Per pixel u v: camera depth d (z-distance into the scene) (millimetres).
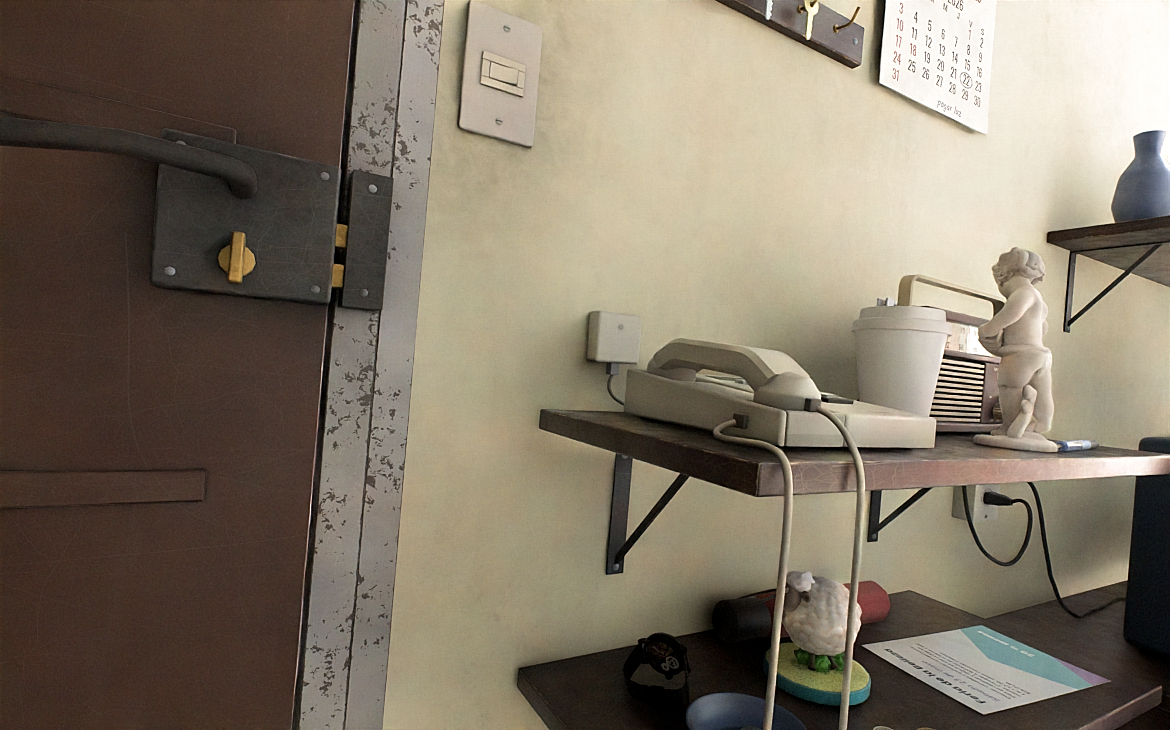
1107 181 1173
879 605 729
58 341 394
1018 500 890
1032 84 1013
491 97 531
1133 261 1139
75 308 397
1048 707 576
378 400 494
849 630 357
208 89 430
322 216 444
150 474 418
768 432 393
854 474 364
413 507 515
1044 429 558
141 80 410
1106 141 1164
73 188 395
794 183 735
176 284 401
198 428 435
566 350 585
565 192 577
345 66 475
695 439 410
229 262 394
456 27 518
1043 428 559
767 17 657
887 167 825
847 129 780
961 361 691
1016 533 1047
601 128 595
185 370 429
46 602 396
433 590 527
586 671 572
